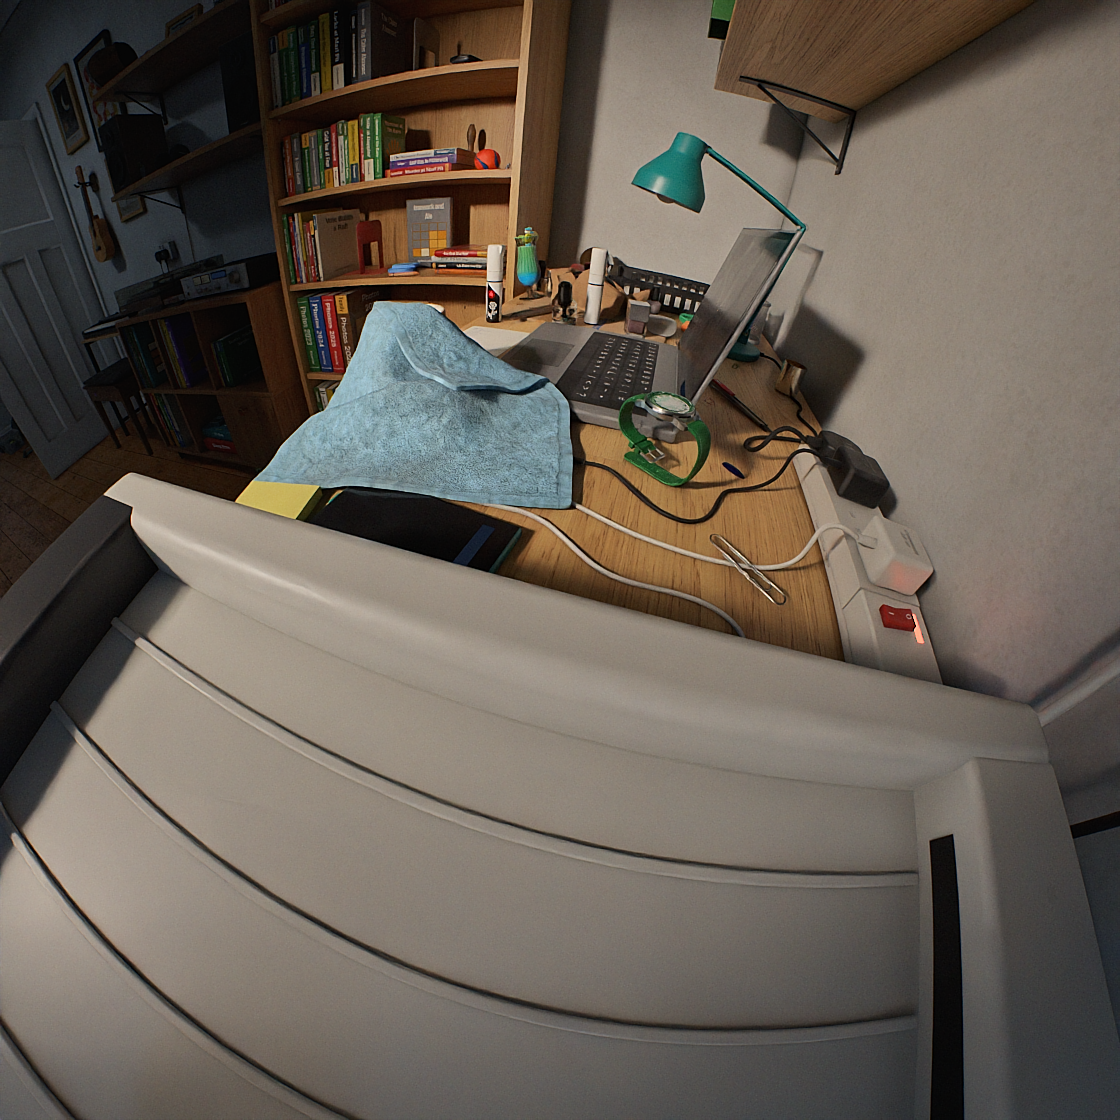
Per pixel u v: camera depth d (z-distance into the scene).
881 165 0.306
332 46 0.433
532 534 0.294
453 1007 0.061
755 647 0.102
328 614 0.104
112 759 0.081
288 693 0.111
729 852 0.091
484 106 0.685
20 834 0.053
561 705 0.100
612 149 0.755
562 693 0.096
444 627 0.100
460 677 0.104
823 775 0.100
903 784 0.096
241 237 1.072
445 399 0.340
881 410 0.370
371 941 0.069
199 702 0.102
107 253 1.033
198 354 1.165
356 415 0.336
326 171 0.697
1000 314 0.175
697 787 0.104
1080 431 0.119
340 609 0.102
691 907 0.081
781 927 0.075
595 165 0.800
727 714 0.090
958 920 0.056
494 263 0.556
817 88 0.314
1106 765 0.079
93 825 0.066
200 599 0.129
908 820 0.091
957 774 0.082
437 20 0.491
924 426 0.290
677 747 0.103
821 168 0.504
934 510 0.269
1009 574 0.176
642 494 0.336
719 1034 0.055
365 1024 0.054
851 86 0.270
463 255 0.857
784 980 0.064
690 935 0.076
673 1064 0.052
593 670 0.095
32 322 0.989
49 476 1.456
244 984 0.053
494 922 0.077
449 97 0.645
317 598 0.103
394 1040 0.053
